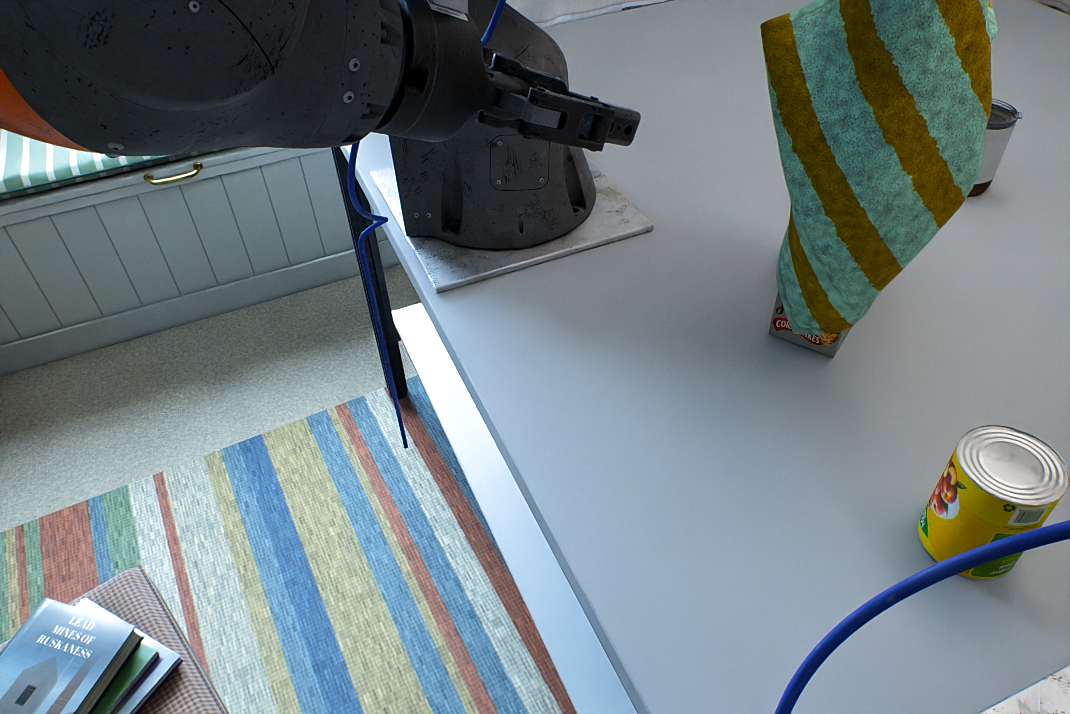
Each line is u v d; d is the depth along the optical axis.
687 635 0.614
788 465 0.728
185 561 1.580
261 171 1.944
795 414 0.772
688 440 0.754
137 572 1.251
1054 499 0.571
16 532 1.646
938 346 0.833
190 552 1.595
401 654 1.423
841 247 0.702
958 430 0.750
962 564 0.335
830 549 0.663
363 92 0.380
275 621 1.479
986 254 0.942
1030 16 1.438
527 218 0.953
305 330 2.077
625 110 0.490
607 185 1.066
